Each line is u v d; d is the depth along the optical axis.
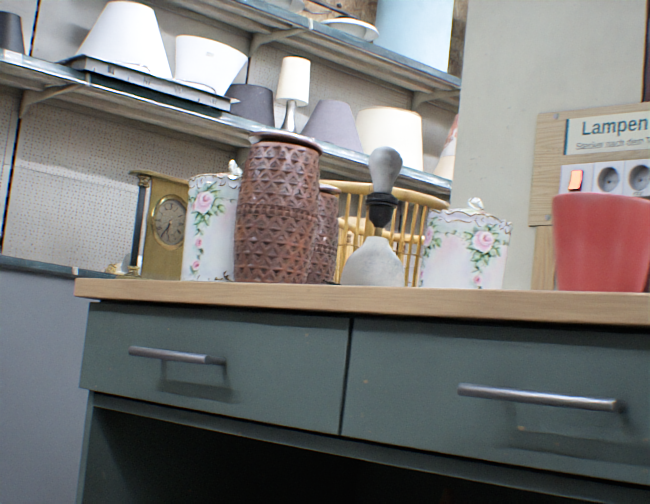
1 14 3.498
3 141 4.029
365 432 1.143
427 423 1.082
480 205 1.613
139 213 1.556
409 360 1.114
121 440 1.620
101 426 1.598
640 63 1.701
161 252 1.593
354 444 1.181
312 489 1.867
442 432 1.066
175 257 1.615
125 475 1.624
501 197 1.873
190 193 1.515
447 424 1.063
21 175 3.980
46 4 4.046
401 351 1.124
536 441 0.982
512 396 0.956
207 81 4.053
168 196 1.599
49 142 4.057
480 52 1.960
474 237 1.541
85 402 2.777
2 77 3.740
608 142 1.718
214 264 1.466
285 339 1.262
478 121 1.938
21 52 3.510
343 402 1.181
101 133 4.205
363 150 4.666
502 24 1.931
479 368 1.045
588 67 1.776
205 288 1.358
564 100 1.803
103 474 1.599
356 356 1.171
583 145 1.754
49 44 4.056
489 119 1.920
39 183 4.029
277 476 1.817
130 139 4.291
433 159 5.437
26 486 2.701
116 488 1.613
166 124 4.214
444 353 1.081
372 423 1.138
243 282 1.359
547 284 1.765
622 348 0.931
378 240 1.859
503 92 1.905
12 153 3.956
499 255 1.557
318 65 4.942
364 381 1.157
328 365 1.201
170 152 4.415
